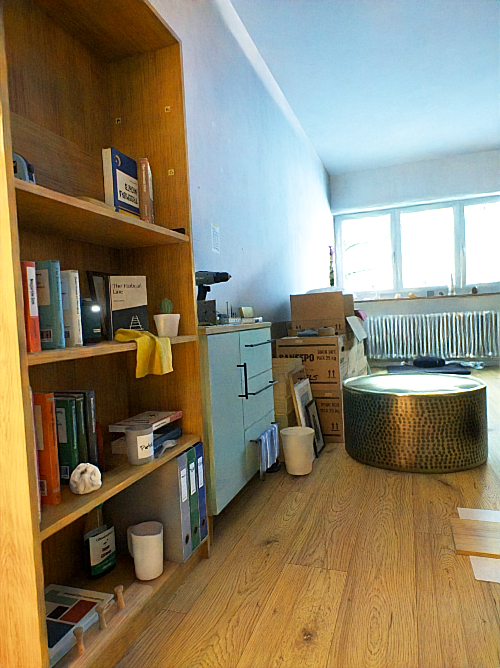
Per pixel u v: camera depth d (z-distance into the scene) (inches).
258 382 77.41
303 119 172.10
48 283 38.66
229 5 105.55
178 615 47.37
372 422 88.39
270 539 62.49
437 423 83.06
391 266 242.80
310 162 193.48
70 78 52.34
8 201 30.53
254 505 74.02
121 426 50.52
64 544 48.92
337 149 205.58
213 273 75.20
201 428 57.52
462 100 162.99
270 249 130.97
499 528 60.91
